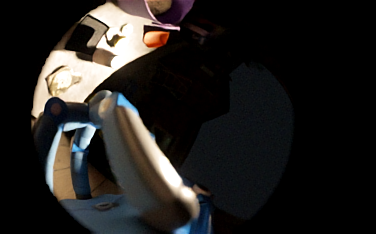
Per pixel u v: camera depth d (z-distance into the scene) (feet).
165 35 0.871
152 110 10.947
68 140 0.653
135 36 0.607
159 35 0.876
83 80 0.481
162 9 0.247
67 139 0.640
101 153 7.415
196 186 0.795
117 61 0.468
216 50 7.197
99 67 0.574
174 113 11.630
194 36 1.045
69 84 0.307
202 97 7.874
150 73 7.478
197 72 7.409
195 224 0.189
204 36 0.882
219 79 8.610
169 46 5.935
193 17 0.635
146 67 6.002
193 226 0.174
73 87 0.398
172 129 10.890
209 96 7.184
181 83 7.968
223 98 7.389
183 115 11.912
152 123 10.458
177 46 7.168
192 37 1.124
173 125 11.083
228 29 0.670
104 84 3.354
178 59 7.363
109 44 0.444
